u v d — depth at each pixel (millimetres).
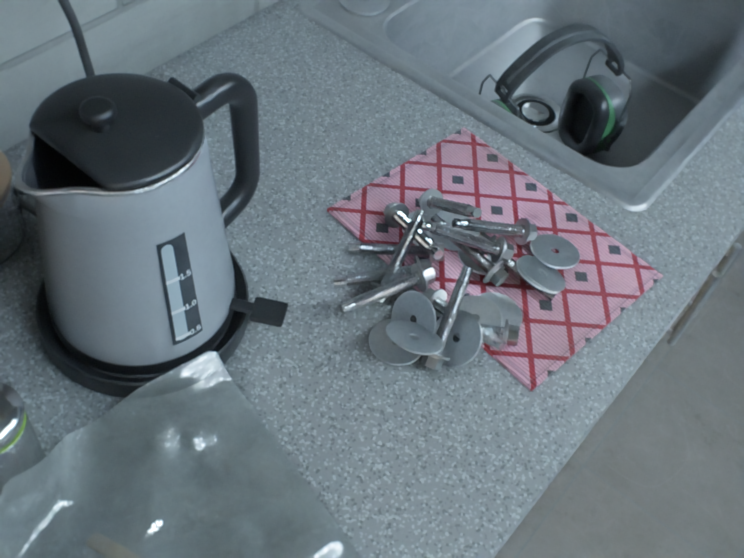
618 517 1658
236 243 811
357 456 683
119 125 572
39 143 601
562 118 1194
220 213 657
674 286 835
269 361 731
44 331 699
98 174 549
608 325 795
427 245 780
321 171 885
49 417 676
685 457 1759
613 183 917
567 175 921
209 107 633
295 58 1001
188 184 582
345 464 677
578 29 1028
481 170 907
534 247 835
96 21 859
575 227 867
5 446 545
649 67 1335
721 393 1871
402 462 683
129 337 650
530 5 1381
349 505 655
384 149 917
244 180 743
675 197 916
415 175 891
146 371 684
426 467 683
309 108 947
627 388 1854
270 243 815
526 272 792
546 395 738
